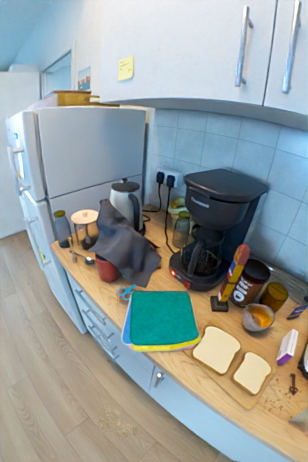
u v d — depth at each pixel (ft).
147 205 3.605
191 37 1.024
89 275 1.998
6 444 1.729
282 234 2.138
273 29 0.687
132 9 1.157
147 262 2.126
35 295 4.856
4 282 5.012
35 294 4.886
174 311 1.679
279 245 2.213
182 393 1.609
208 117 2.222
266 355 1.310
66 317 4.452
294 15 0.507
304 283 2.063
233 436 1.303
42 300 4.761
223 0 0.738
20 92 4.863
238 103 1.124
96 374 3.349
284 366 1.202
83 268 2.077
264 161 1.979
